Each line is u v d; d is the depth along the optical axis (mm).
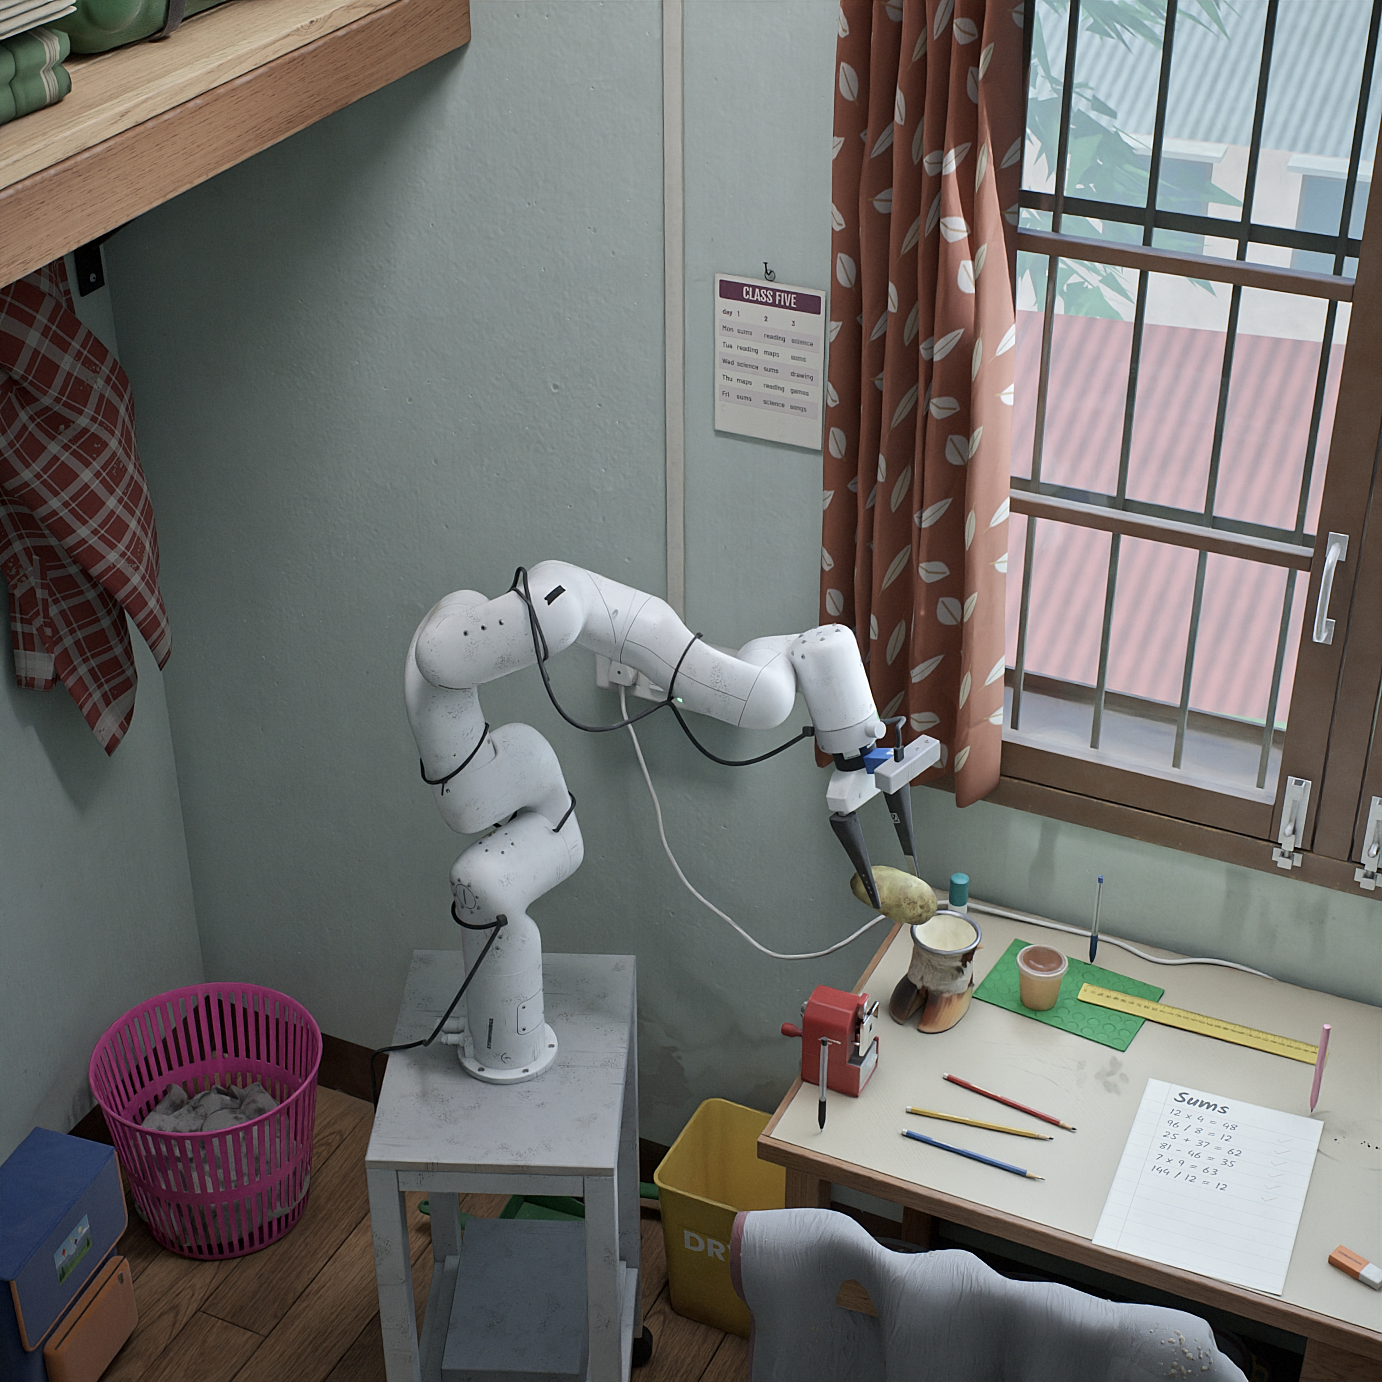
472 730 2666
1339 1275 2532
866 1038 2754
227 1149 3438
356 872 3650
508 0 2801
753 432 2933
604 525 3113
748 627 3087
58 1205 3222
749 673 2562
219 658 3558
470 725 2663
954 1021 2890
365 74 2642
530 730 2748
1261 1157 2690
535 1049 2847
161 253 3228
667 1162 3392
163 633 3265
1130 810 2948
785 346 2852
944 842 3113
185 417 3354
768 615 3064
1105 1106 2767
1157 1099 2776
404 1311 2849
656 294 2906
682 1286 3450
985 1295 2294
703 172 2795
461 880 2704
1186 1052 2850
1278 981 2967
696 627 3126
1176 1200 2631
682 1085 3552
